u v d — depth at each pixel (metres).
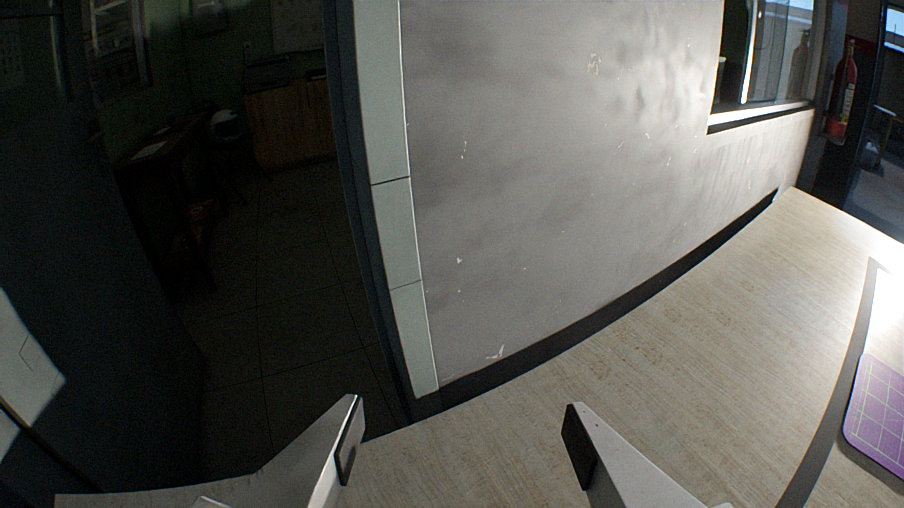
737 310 0.511
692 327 0.491
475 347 0.435
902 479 0.146
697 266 0.627
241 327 1.347
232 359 1.181
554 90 0.335
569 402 0.397
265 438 0.906
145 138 1.404
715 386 0.388
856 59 2.300
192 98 2.520
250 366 1.169
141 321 0.755
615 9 0.333
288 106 2.720
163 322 0.896
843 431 0.258
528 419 0.378
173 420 0.719
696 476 0.281
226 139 2.259
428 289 0.355
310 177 2.816
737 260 0.634
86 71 0.576
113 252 0.688
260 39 2.675
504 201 0.359
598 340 0.486
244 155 3.011
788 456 0.265
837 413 0.289
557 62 0.324
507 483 0.304
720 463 0.288
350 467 0.092
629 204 0.482
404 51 0.250
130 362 0.622
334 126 0.318
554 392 0.411
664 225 0.569
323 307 1.522
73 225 0.510
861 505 0.157
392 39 0.238
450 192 0.322
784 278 0.568
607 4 0.325
